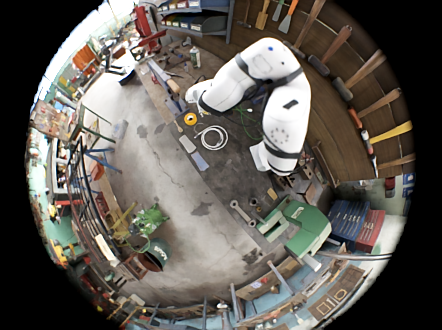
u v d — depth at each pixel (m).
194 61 0.599
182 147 0.566
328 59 0.177
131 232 0.691
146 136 1.465
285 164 0.226
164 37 1.016
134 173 1.365
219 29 0.385
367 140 0.183
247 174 0.560
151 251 0.871
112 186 1.297
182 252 1.214
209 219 1.328
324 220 0.247
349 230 0.607
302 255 0.204
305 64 0.293
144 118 1.513
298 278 0.843
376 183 0.437
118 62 1.881
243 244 1.281
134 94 1.597
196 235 1.279
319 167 0.591
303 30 0.144
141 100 1.573
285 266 1.014
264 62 0.131
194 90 0.322
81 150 0.609
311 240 0.224
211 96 0.235
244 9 0.206
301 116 0.128
